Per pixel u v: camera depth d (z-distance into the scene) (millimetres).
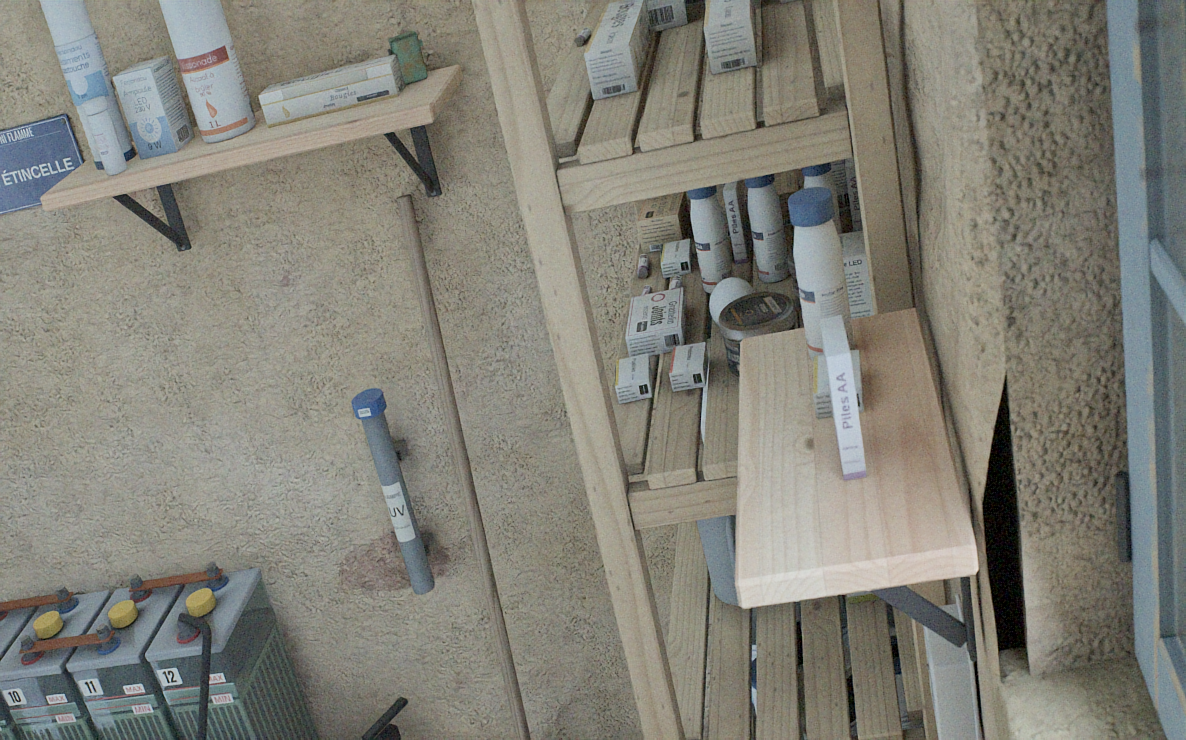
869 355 1132
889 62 1461
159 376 2217
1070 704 914
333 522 2292
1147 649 850
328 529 2301
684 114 1211
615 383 1479
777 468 1013
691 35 1464
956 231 846
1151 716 884
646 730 1463
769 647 1619
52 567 2415
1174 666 794
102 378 2228
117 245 2115
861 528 920
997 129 786
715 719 1531
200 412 2242
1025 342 842
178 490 2304
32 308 2183
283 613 2398
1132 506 842
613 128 1226
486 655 2388
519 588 2325
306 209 2068
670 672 1469
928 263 1152
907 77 1150
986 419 872
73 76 1842
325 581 2366
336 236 2081
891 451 995
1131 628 934
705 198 1631
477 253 2068
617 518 1351
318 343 2161
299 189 2054
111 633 2189
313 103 1840
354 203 2054
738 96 1220
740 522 962
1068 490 886
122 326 2186
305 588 2380
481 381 2156
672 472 1333
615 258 2048
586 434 1313
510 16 1147
